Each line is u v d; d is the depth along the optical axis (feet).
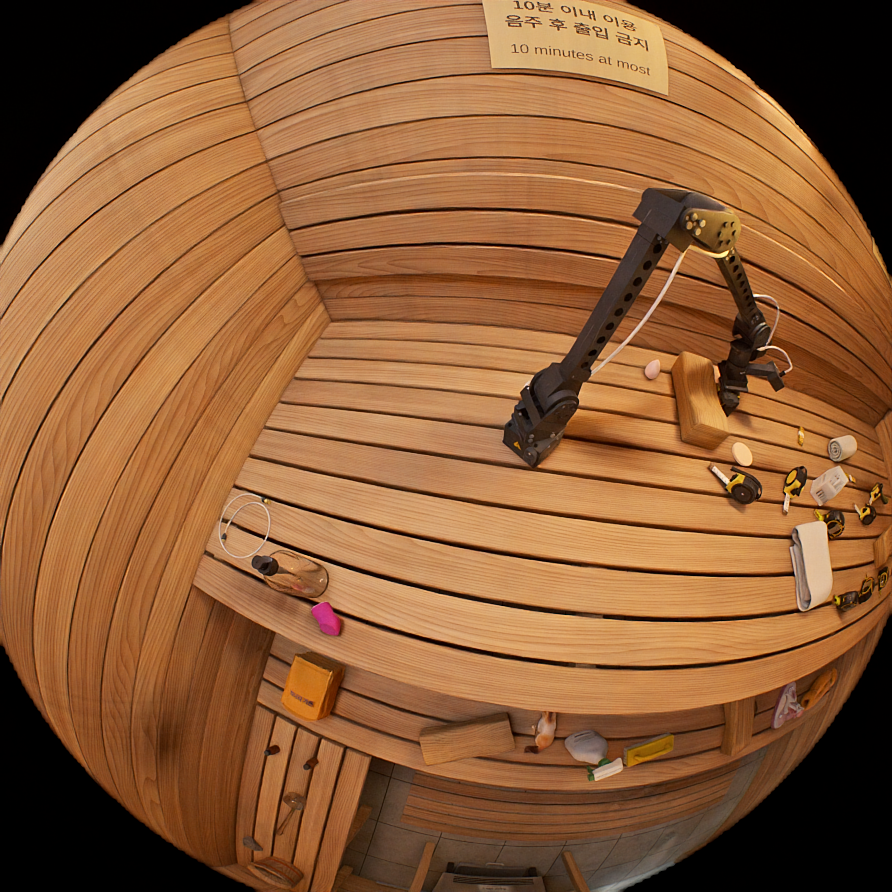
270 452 2.439
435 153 1.659
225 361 2.058
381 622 1.667
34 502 0.683
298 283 2.683
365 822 2.368
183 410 1.752
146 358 1.388
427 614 1.671
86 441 1.053
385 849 2.018
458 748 2.008
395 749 2.187
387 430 2.409
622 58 0.646
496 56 0.919
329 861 1.187
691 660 1.247
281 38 0.683
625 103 0.970
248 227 1.882
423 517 2.002
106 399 1.157
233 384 2.186
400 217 2.096
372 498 2.115
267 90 1.147
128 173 0.740
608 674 1.333
